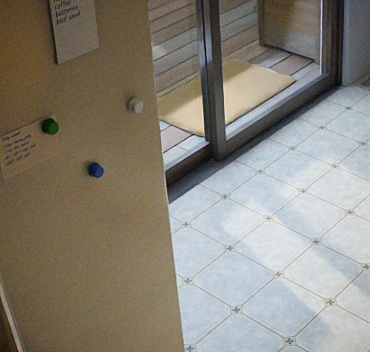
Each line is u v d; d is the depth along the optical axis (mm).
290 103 3420
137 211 1585
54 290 1480
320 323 2373
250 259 2659
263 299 2486
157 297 1758
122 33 1361
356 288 2492
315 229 2771
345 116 3435
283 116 3415
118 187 1512
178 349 1916
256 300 2485
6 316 1321
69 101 1327
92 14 1280
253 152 3235
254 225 2818
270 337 2341
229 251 2704
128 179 1526
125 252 1606
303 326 2368
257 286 2541
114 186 1502
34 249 1396
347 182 3003
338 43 3539
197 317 2439
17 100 1237
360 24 3562
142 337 1773
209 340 2350
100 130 1413
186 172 3100
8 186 1292
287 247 2698
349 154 3170
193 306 2483
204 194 3005
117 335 1694
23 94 1242
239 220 2850
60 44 1253
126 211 1558
